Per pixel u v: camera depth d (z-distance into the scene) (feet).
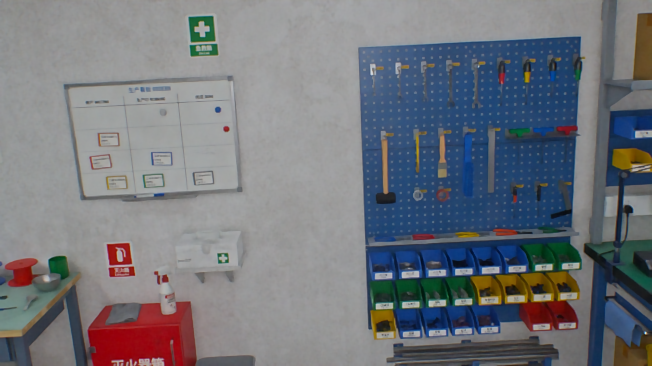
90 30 8.655
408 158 9.116
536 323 9.450
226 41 8.728
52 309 8.665
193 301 9.677
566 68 8.914
